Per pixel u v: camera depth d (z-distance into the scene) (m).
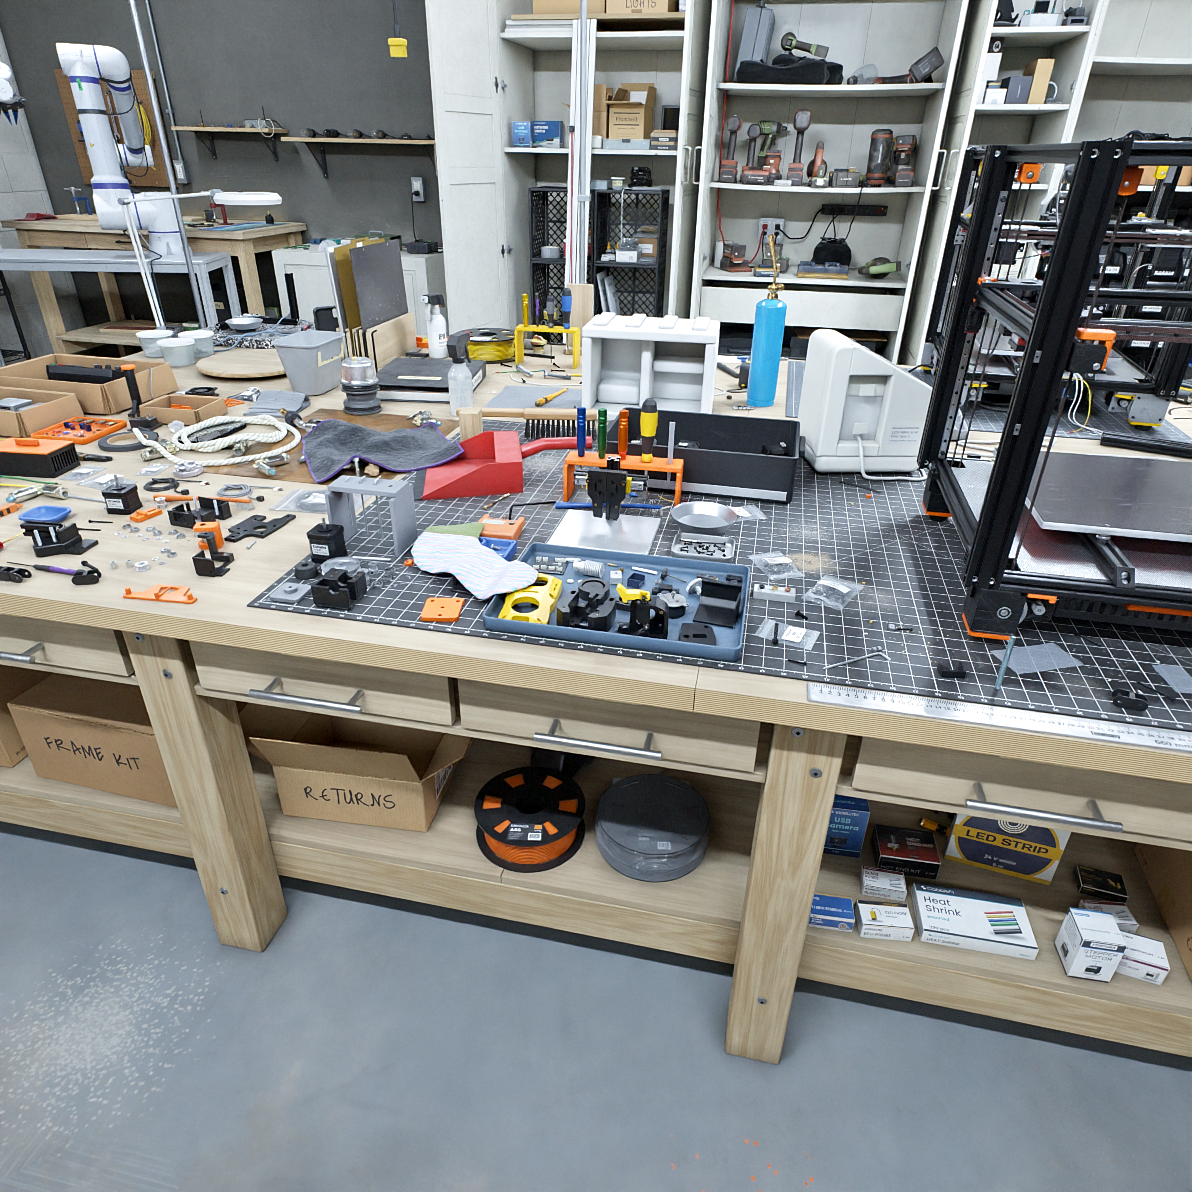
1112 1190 1.180
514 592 1.093
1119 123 3.788
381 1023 1.380
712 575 1.196
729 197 4.273
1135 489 1.140
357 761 1.378
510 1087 1.290
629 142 3.789
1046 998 1.249
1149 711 0.924
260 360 2.252
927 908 1.315
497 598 1.098
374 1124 1.239
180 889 1.621
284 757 1.410
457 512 1.396
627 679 0.970
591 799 1.557
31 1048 1.336
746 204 4.271
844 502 1.465
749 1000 1.266
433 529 1.270
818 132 4.053
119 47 4.602
